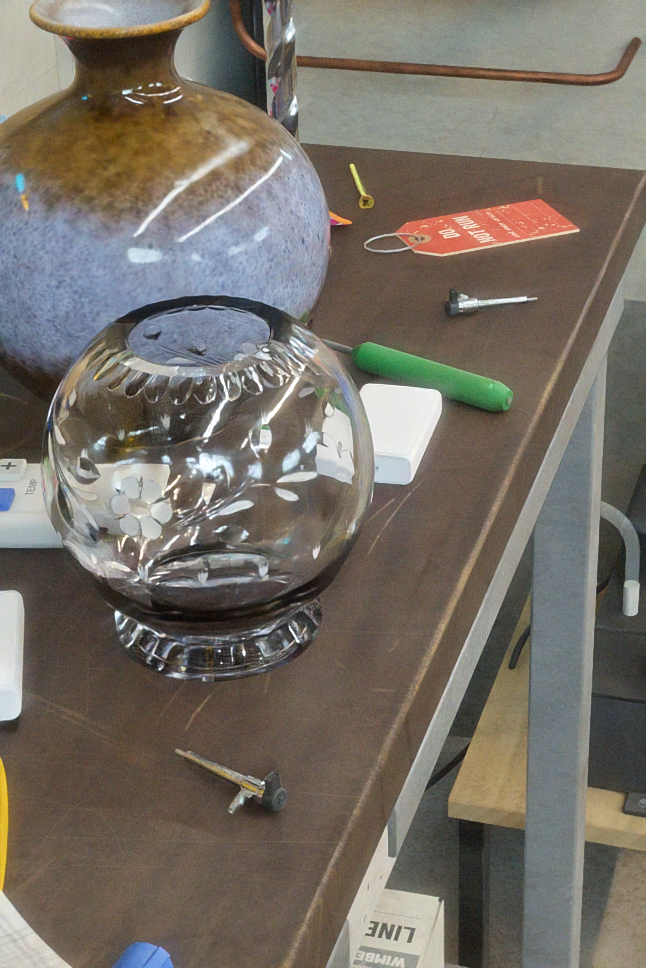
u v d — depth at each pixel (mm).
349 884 678
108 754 713
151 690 747
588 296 1051
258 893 645
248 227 847
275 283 861
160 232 831
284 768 703
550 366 978
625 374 1864
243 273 847
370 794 692
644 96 1724
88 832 675
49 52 1555
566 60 1729
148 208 832
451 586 805
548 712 1383
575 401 1062
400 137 1814
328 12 1774
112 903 643
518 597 2029
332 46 1789
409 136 1810
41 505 837
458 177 1211
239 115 882
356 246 1120
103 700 743
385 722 725
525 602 2029
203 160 847
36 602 804
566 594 1329
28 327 852
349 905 682
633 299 1823
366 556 827
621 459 1911
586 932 1869
